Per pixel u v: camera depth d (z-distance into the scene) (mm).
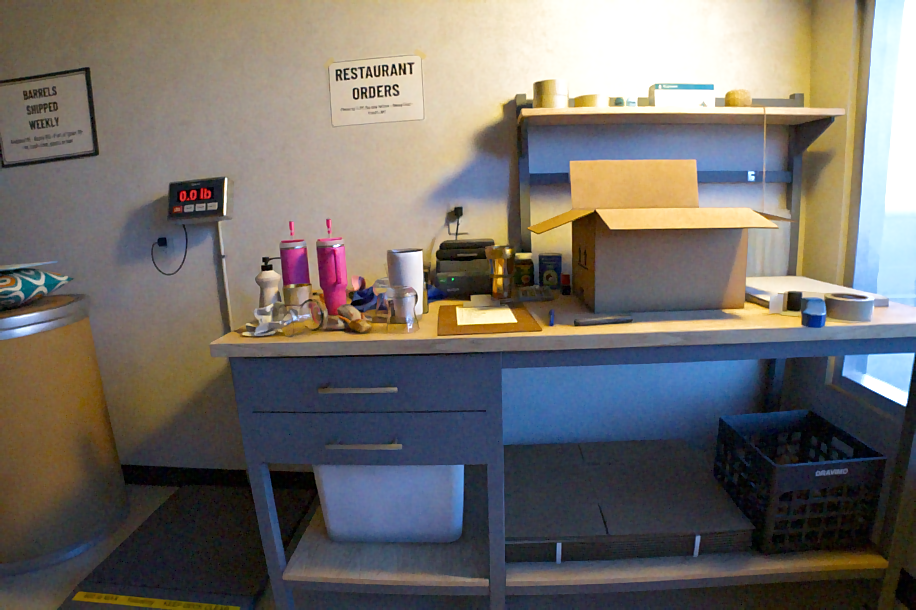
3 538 1497
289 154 1763
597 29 1597
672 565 1245
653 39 1589
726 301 1219
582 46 1613
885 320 1034
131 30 1699
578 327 1119
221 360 1952
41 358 1514
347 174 1764
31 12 1707
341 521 1414
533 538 1293
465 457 1181
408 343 1100
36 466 1518
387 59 1668
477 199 1752
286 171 1776
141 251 1881
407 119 1708
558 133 1683
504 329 1122
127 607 1351
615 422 1889
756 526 1258
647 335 1059
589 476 1566
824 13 1465
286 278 1386
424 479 1362
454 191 1751
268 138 1755
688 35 1576
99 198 1847
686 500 1387
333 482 1381
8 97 1780
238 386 1186
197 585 1435
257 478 1238
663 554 1277
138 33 1700
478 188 1743
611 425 1893
